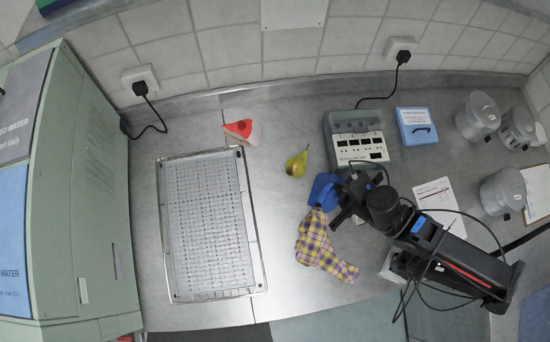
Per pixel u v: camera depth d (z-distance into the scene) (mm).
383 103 938
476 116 800
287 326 1528
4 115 405
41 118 412
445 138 903
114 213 692
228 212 784
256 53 735
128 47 611
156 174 817
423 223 515
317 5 595
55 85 460
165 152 874
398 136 900
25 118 401
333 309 1559
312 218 816
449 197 836
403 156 879
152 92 797
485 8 586
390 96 918
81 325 418
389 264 761
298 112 920
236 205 788
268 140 889
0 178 365
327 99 937
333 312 1553
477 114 800
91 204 577
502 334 678
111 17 508
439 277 564
